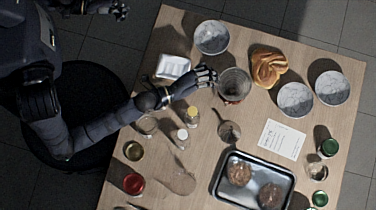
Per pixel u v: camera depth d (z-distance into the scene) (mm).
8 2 1149
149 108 1650
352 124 1935
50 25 1495
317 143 1901
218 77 1749
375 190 2783
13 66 1301
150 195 1780
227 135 1827
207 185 1815
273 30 2895
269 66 1887
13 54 1296
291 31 2909
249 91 1812
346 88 1919
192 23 1932
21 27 1313
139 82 1857
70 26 2741
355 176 2785
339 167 1894
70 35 2730
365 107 2875
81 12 1698
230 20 2873
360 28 2973
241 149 1858
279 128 1892
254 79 1887
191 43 1915
